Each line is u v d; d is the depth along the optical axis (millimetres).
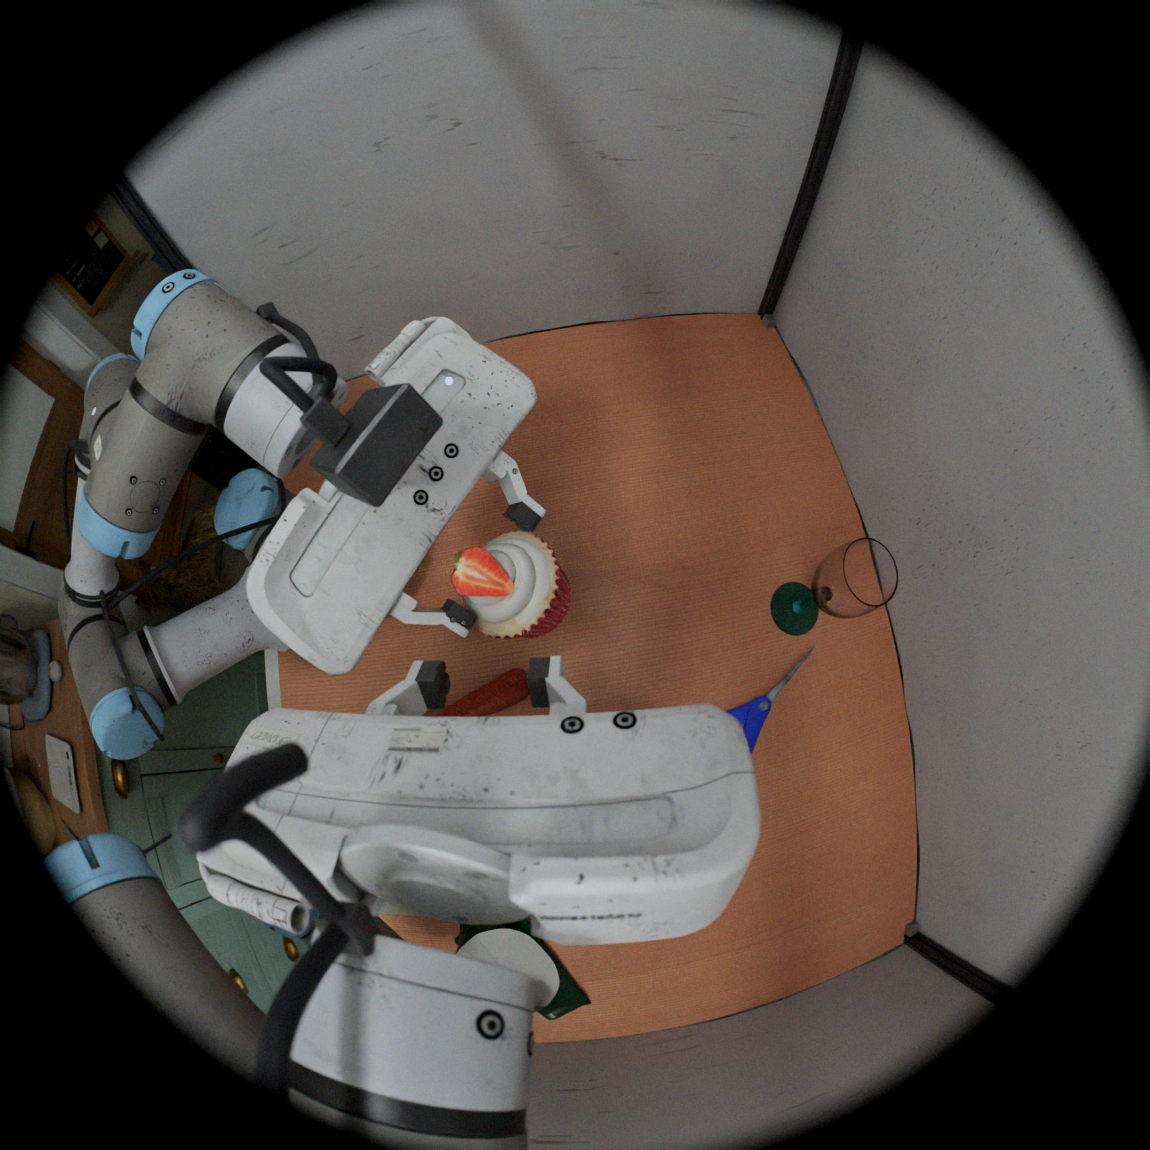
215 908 691
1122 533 150
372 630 215
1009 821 269
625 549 576
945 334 311
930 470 404
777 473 595
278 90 176
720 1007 396
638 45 221
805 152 349
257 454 183
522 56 229
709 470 600
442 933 450
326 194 342
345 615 207
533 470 611
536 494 601
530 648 549
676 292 631
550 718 153
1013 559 293
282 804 119
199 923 609
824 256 461
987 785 320
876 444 496
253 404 167
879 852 445
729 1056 300
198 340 144
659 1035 379
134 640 235
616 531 583
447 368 224
